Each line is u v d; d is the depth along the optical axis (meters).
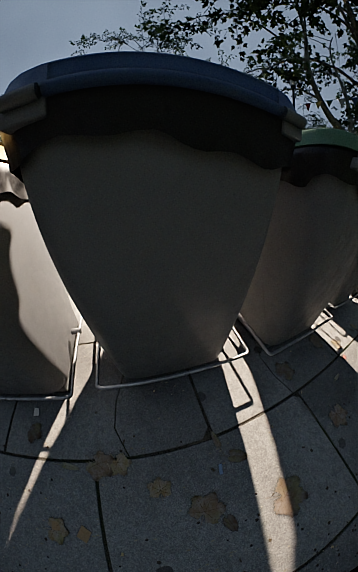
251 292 0.493
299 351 0.458
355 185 0.158
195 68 0.065
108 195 0.143
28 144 0.083
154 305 0.247
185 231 0.188
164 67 0.063
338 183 0.164
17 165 0.095
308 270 0.284
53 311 0.384
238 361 0.466
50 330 0.348
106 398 0.372
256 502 0.132
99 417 0.322
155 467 0.226
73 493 0.146
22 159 0.089
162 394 0.390
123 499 0.157
